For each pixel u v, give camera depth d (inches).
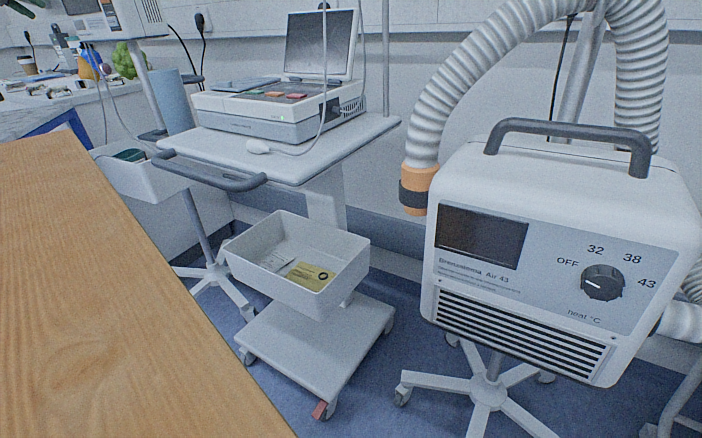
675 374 40.02
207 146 28.73
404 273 56.35
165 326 5.82
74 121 43.89
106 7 33.14
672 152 30.12
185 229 65.88
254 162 24.97
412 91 40.27
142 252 7.73
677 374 39.89
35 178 12.03
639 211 13.37
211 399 4.65
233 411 4.49
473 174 16.78
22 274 7.28
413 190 21.44
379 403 43.01
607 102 30.87
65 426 4.42
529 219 15.20
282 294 35.96
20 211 9.87
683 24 24.22
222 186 23.04
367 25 36.70
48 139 16.27
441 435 39.30
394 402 41.24
